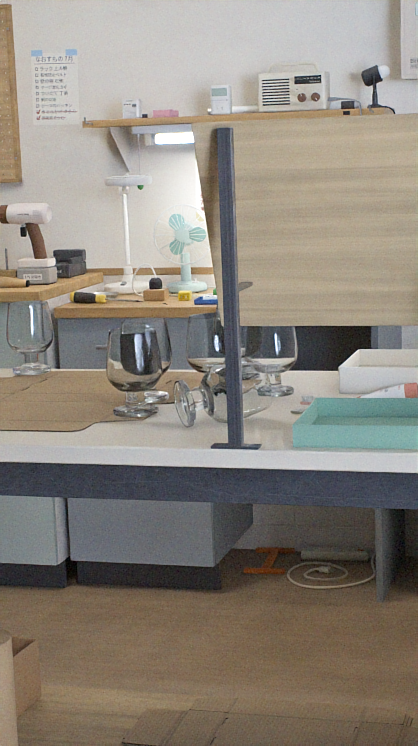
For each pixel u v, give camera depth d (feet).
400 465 6.324
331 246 6.541
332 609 12.152
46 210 12.807
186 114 13.479
